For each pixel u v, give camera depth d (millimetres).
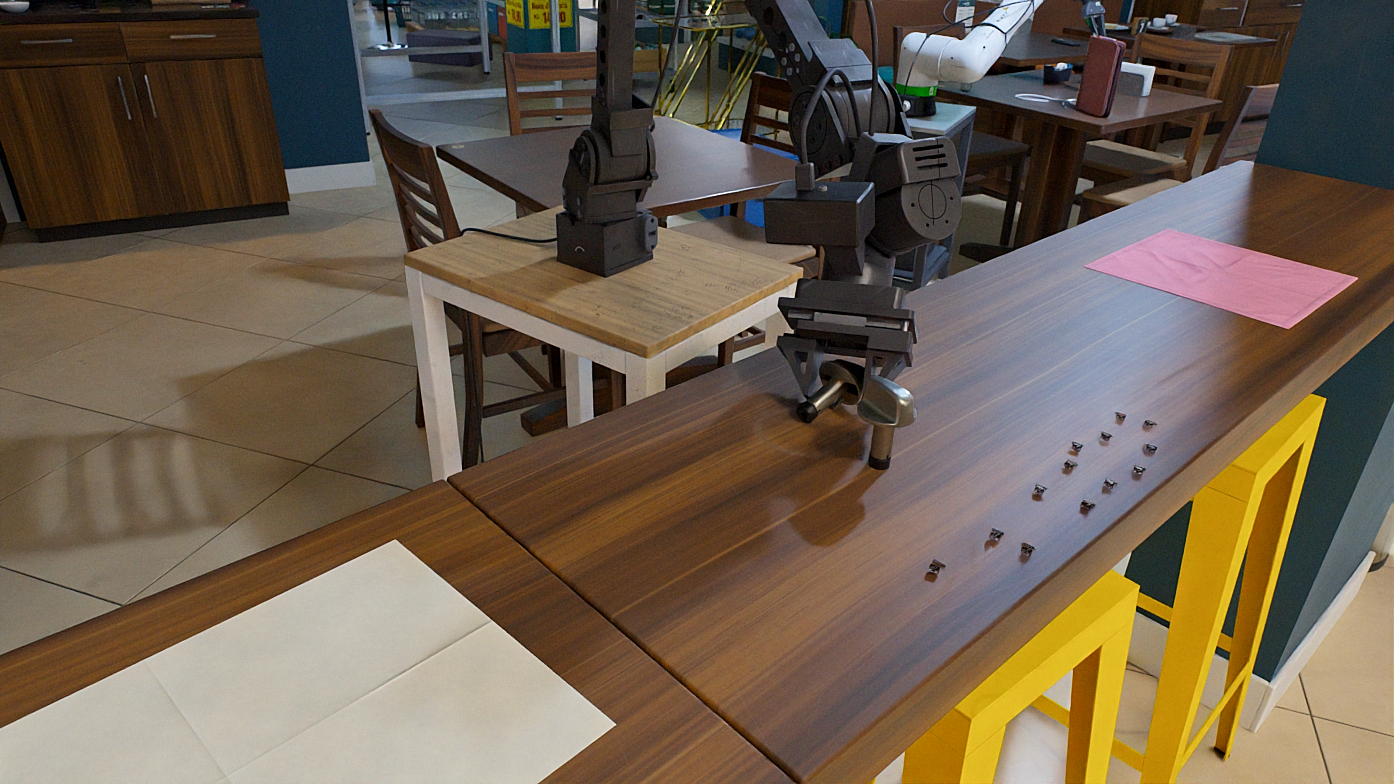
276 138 4126
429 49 7297
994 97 3430
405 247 4020
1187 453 714
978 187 4270
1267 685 1757
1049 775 1706
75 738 453
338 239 4084
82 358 3036
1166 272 1055
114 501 2361
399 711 473
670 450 697
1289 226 1218
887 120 750
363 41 8863
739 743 462
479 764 446
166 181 3996
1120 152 3948
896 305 711
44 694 477
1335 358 927
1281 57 6190
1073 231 1177
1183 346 884
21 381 2891
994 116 4810
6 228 4085
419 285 1258
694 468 677
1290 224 1226
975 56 2959
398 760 447
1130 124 3162
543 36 8112
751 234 2897
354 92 4586
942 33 4106
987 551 601
